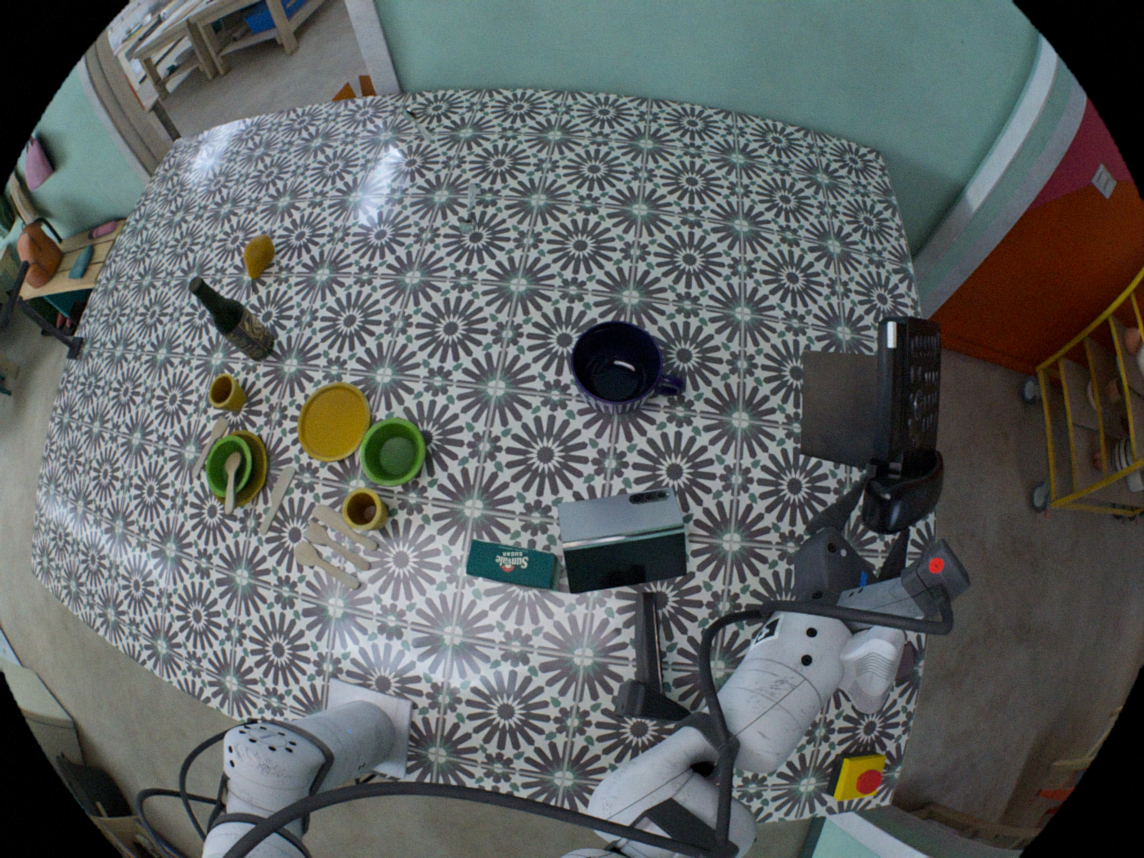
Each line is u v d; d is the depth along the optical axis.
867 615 0.251
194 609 0.715
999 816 1.112
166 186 1.022
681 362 0.818
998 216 0.936
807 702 0.296
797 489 0.756
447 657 0.700
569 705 0.678
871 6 0.632
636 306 0.847
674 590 0.721
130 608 0.710
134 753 1.309
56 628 1.452
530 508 0.759
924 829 0.784
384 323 0.852
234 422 0.810
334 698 0.669
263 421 0.809
